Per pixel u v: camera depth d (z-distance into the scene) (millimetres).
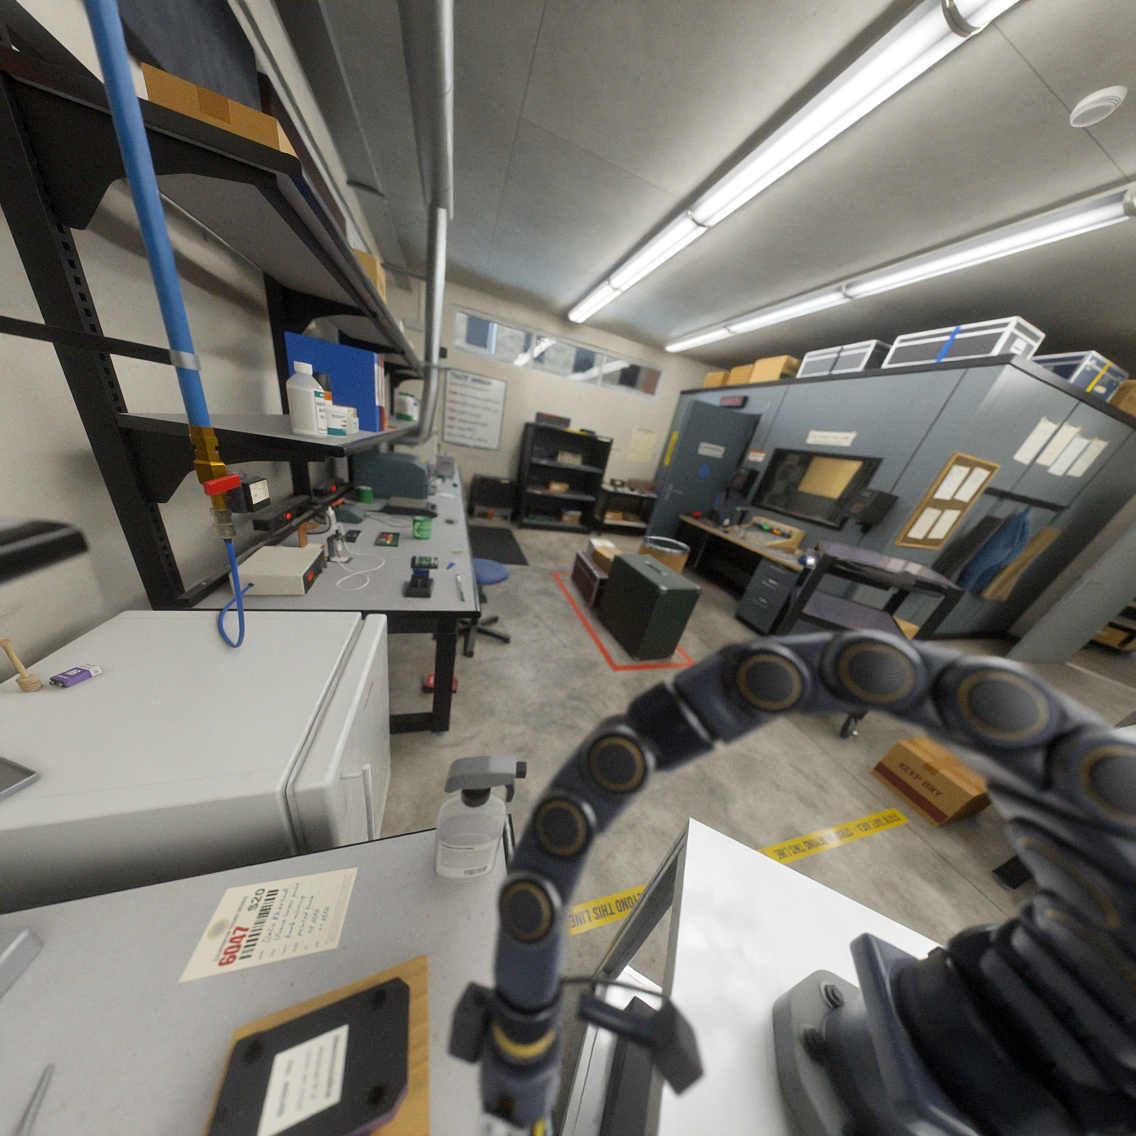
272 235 866
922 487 2472
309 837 559
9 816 414
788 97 1341
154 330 927
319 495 1717
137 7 768
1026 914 232
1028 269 1995
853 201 1761
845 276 2386
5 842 412
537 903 206
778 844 1321
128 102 345
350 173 1982
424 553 1505
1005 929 253
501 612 2585
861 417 2866
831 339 3433
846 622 1938
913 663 191
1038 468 2731
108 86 337
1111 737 167
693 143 1611
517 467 5030
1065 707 176
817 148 1461
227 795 476
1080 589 3120
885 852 1369
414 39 1045
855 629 1862
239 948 374
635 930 721
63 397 720
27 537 210
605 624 2655
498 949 212
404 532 1711
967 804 1460
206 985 348
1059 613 3242
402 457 2293
